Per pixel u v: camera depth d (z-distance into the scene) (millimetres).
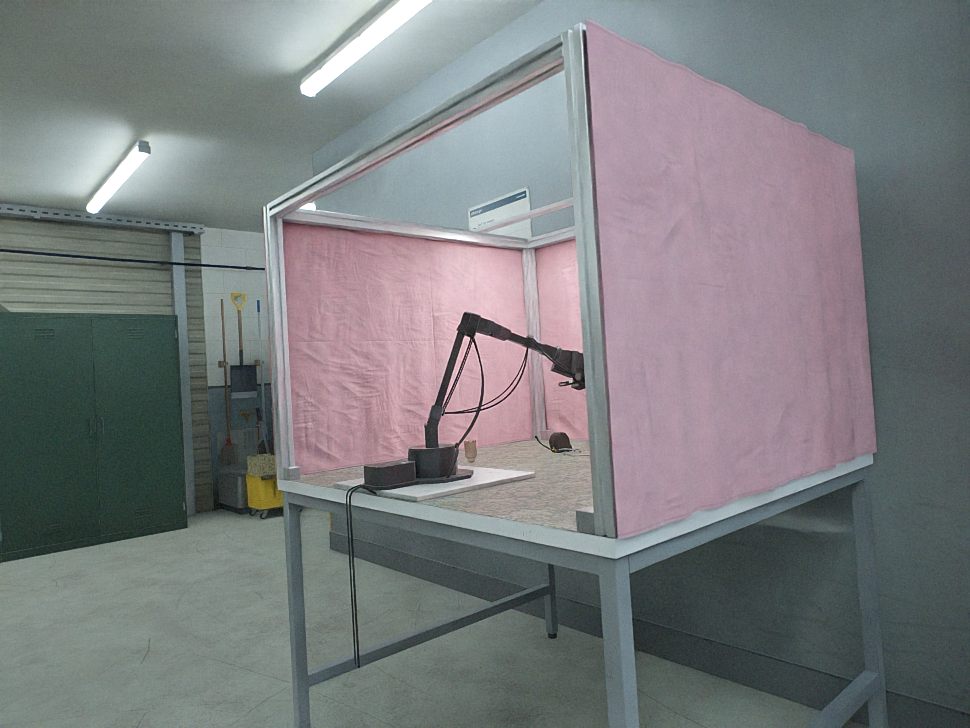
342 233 2179
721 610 2228
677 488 1126
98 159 4277
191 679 2464
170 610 3277
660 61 1186
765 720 1944
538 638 2650
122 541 4947
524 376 2695
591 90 1039
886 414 1833
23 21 2693
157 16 2715
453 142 3256
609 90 1069
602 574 1058
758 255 1382
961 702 1718
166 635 2936
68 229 5460
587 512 1068
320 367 2090
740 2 2121
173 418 5281
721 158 1303
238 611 3200
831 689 1950
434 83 3361
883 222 1826
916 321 1772
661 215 1147
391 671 2428
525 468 1863
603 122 1052
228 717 2158
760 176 1417
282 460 1936
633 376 1063
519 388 2680
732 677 2189
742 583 2168
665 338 1132
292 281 2048
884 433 1838
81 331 4897
